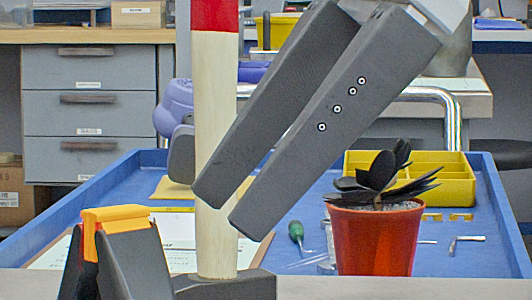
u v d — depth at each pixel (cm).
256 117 62.1
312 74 62.5
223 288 93.6
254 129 62.2
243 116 62.0
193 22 91.8
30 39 443.8
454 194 167.5
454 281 105.3
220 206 62.3
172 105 193.7
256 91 62.4
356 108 54.1
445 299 99.9
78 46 446.9
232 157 62.1
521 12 491.1
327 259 140.6
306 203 171.6
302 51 62.2
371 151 191.4
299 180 54.6
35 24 475.7
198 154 93.2
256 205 54.6
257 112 62.1
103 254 55.7
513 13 491.5
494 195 162.5
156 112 195.6
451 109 199.2
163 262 56.9
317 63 62.4
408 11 54.5
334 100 53.9
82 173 452.7
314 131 54.1
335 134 54.3
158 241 57.1
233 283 93.9
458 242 148.3
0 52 506.6
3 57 513.3
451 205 167.8
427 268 136.3
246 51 441.4
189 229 149.9
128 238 56.3
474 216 162.6
